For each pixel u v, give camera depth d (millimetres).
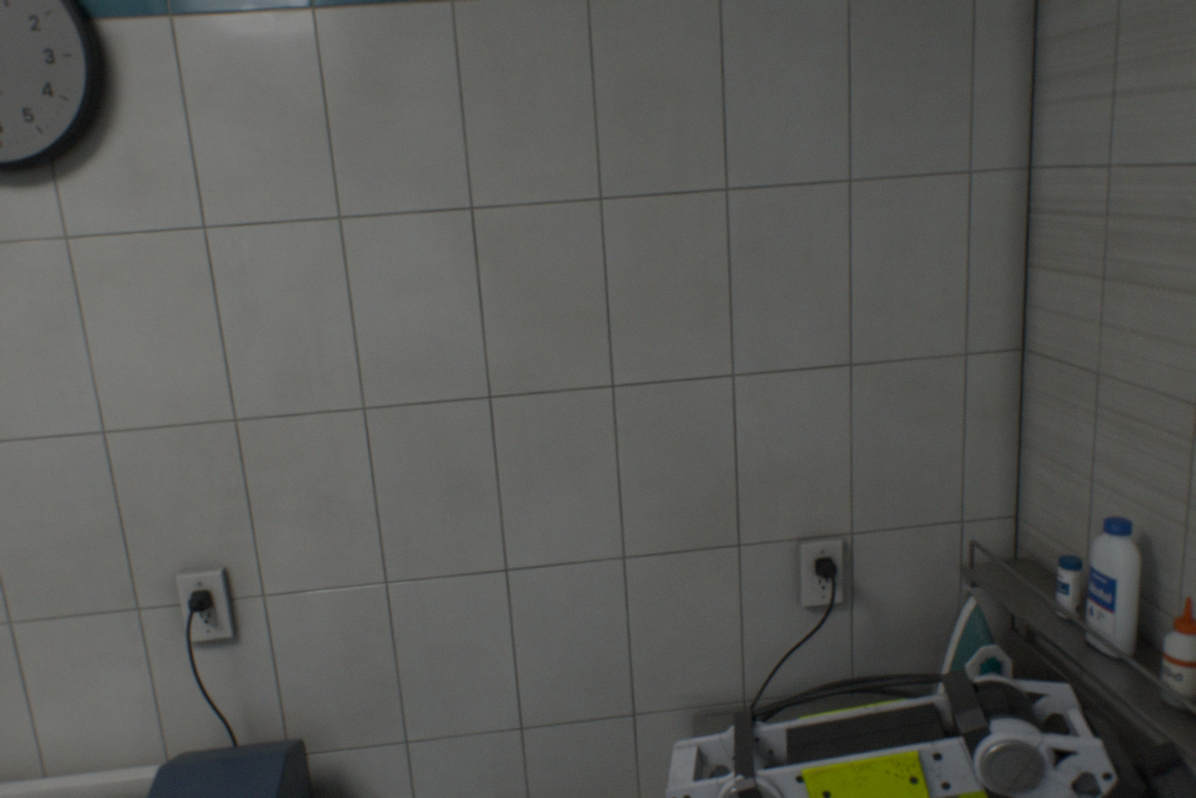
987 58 1476
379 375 1489
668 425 1555
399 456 1520
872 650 1689
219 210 1409
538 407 1526
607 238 1477
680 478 1578
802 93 1458
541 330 1499
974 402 1602
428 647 1599
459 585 1580
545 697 1643
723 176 1474
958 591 1680
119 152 1376
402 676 1606
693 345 1530
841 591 1633
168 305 1431
